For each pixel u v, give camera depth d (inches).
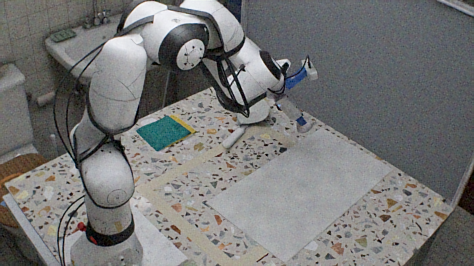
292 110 57.57
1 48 84.39
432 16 52.28
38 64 92.17
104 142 39.92
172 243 53.77
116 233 46.66
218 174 63.12
